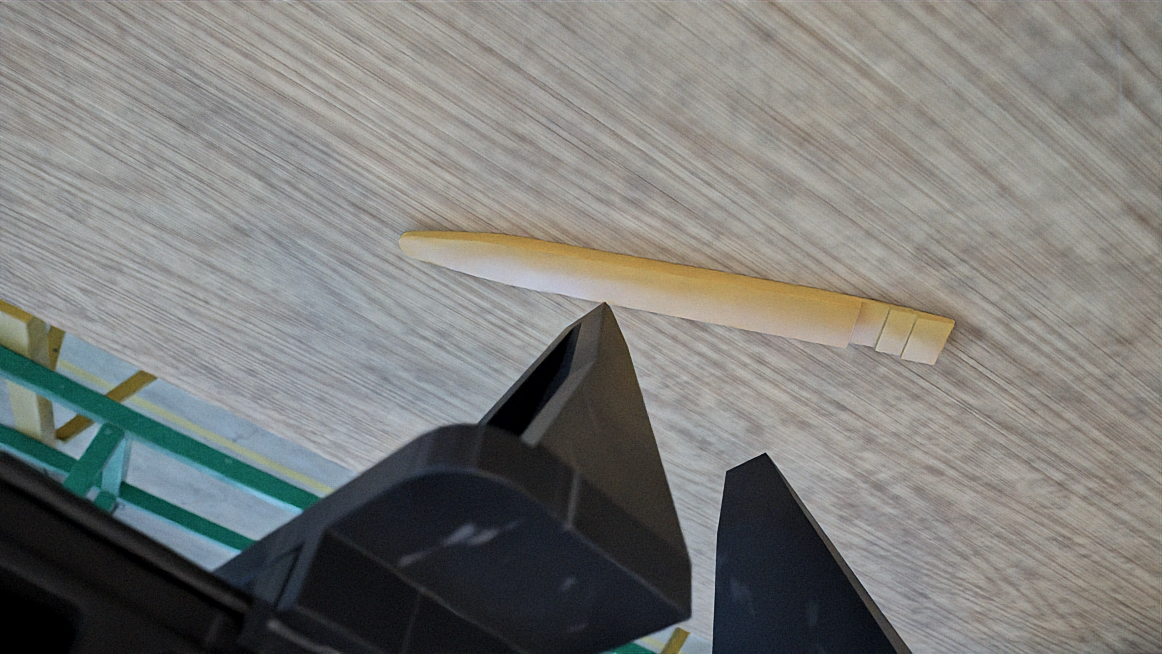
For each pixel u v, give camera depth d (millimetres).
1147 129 129
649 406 237
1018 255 157
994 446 208
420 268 213
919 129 141
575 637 80
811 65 137
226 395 313
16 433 1806
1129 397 179
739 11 132
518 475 67
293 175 197
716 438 241
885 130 143
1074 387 182
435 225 197
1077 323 166
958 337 179
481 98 162
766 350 201
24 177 229
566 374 137
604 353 118
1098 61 122
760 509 162
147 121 195
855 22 129
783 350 200
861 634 135
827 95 140
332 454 332
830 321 181
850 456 230
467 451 67
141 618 65
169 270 249
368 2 151
